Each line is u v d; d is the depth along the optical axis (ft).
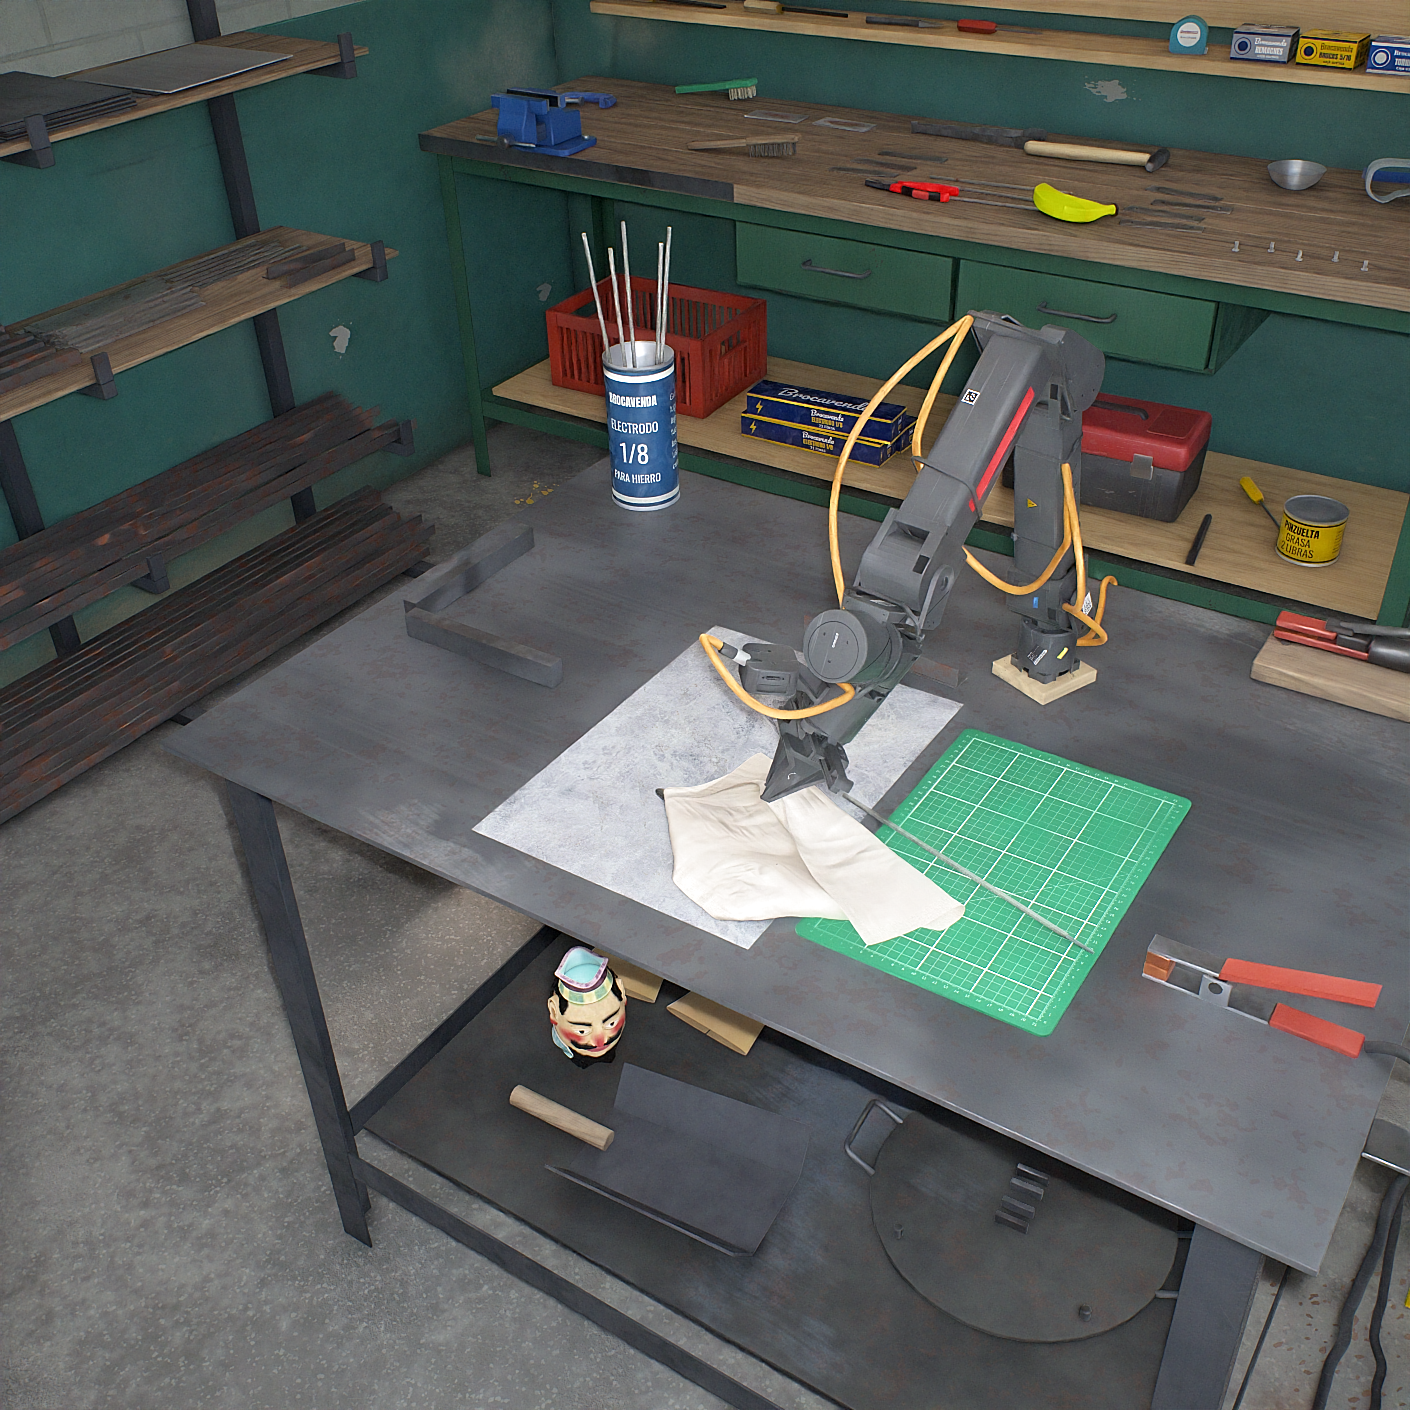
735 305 12.669
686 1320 6.453
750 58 12.224
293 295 9.828
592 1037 6.567
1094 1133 3.760
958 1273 5.812
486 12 12.391
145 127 10.066
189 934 8.513
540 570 6.166
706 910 4.413
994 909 4.422
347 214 11.768
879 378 13.046
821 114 11.698
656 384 6.257
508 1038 6.897
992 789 4.886
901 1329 5.651
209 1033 7.891
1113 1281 5.766
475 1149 6.389
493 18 12.478
